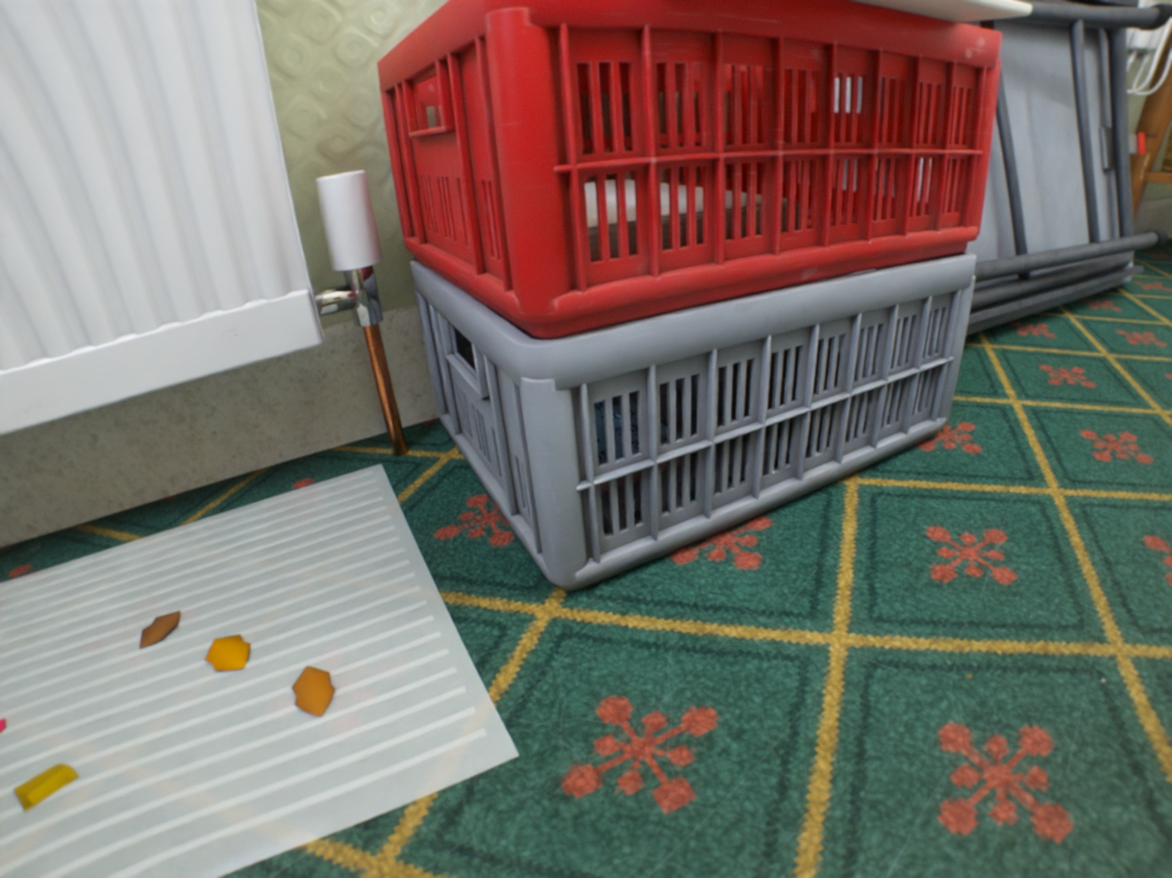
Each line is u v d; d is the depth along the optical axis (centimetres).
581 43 24.3
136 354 38.5
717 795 25.8
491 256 32.7
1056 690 27.9
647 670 32.7
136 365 38.7
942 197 39.2
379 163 50.1
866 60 31.9
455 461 54.3
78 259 34.2
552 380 30.5
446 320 46.3
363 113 47.5
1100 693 27.2
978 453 49.5
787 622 35.0
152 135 33.6
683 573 39.5
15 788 25.6
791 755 27.2
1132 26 72.1
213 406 51.0
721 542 42.0
